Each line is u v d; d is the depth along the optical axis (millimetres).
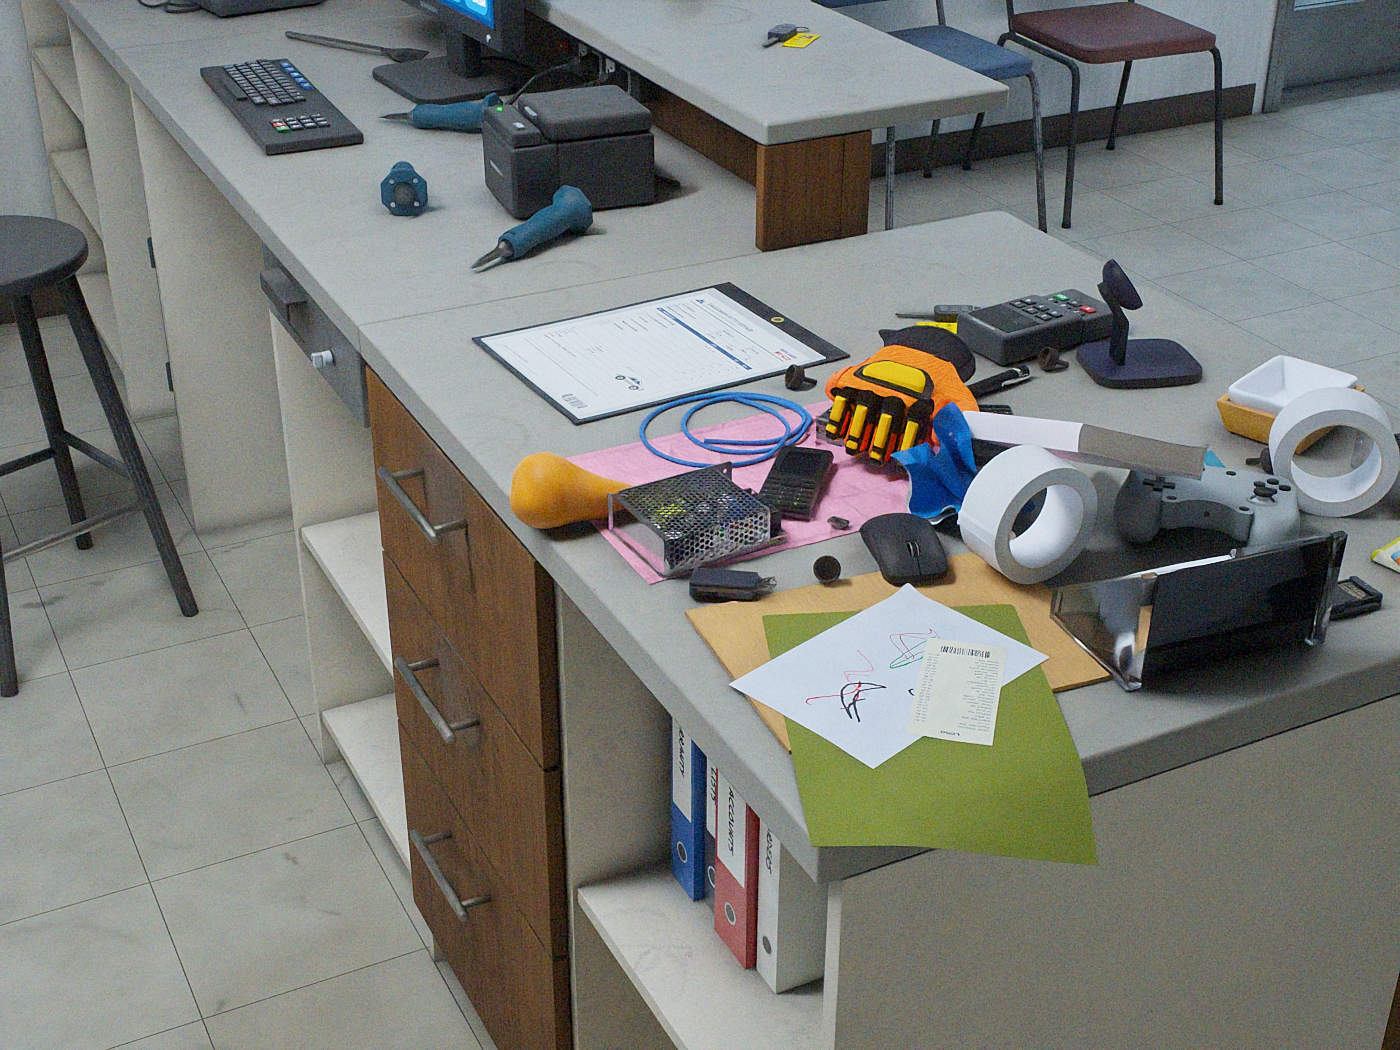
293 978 2507
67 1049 2393
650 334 2064
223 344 3424
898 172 5426
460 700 2049
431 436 1929
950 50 4835
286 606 3338
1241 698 1449
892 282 2205
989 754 1380
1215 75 5063
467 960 2278
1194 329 2081
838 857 1306
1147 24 5067
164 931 2588
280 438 3557
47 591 3384
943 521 1696
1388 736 1540
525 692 1828
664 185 2510
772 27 2604
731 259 2270
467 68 2910
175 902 2641
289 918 2611
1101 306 2061
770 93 2322
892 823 1314
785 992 1768
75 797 2853
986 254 2284
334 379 2272
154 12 3337
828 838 1298
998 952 1433
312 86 2864
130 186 3787
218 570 3449
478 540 1859
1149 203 5204
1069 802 1353
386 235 2344
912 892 1358
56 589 3390
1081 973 1493
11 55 4211
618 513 1655
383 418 2082
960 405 1763
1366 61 6269
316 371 2626
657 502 1692
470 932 2235
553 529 1684
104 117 3705
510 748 1916
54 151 4322
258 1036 2413
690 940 1831
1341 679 1478
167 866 2710
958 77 2384
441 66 2981
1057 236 4976
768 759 1380
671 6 2710
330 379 2290
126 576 3430
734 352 2021
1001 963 1441
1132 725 1417
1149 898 1490
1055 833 1336
